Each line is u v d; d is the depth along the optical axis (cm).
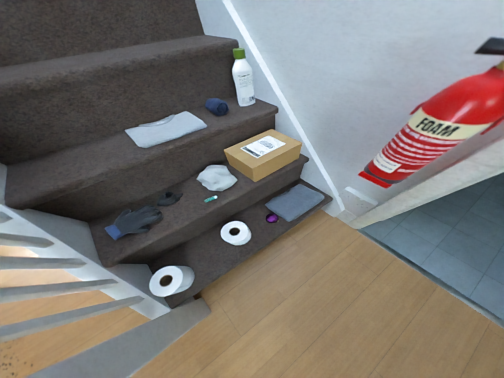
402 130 34.2
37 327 28.4
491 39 21.6
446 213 94.6
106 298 75.8
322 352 61.2
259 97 68.9
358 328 65.0
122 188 54.8
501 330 62.6
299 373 58.2
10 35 43.6
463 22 25.7
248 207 80.8
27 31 44.5
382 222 93.0
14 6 41.1
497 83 22.4
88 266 45.9
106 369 28.0
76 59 47.9
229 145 67.9
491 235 85.4
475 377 55.6
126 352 32.4
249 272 79.8
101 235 53.9
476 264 77.2
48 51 48.7
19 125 44.0
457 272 75.5
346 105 47.9
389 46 33.3
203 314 64.1
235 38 56.3
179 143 52.4
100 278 47.3
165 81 54.7
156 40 59.5
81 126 51.4
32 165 48.2
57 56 50.2
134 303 49.4
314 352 61.3
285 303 71.3
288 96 60.9
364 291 72.6
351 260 81.0
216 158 69.4
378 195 63.2
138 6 51.7
